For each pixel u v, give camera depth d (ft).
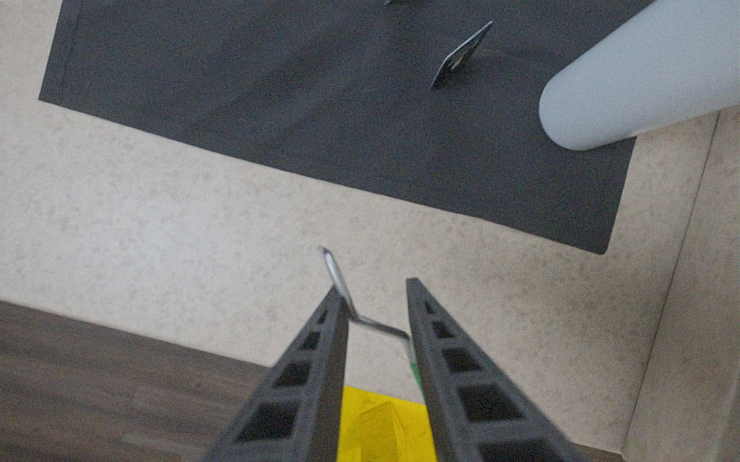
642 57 0.433
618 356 0.727
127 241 0.678
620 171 0.713
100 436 3.469
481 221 0.707
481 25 0.691
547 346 0.720
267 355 0.696
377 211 0.697
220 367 3.498
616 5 0.702
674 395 0.653
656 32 0.411
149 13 0.665
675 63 0.398
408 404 3.549
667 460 0.634
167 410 3.489
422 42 0.688
